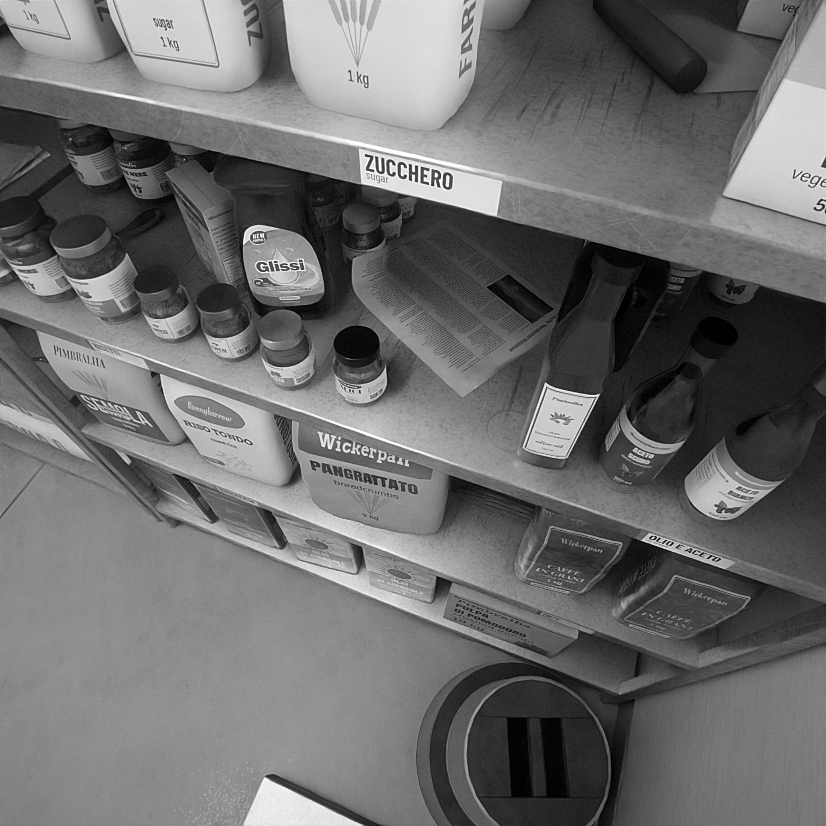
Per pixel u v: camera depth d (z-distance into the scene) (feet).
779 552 1.820
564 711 3.153
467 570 3.115
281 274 2.172
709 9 1.519
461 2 0.929
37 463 5.506
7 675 4.376
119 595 4.771
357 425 2.093
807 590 1.787
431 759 3.557
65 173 3.089
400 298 2.477
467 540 3.216
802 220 0.955
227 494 3.459
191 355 2.281
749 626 2.827
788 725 2.235
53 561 4.932
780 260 0.939
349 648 4.556
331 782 4.012
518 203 1.047
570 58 1.306
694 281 2.168
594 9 1.450
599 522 1.943
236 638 4.586
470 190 1.062
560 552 2.555
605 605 3.009
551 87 1.218
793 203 0.940
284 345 1.965
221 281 2.436
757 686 2.564
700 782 2.763
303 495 3.368
